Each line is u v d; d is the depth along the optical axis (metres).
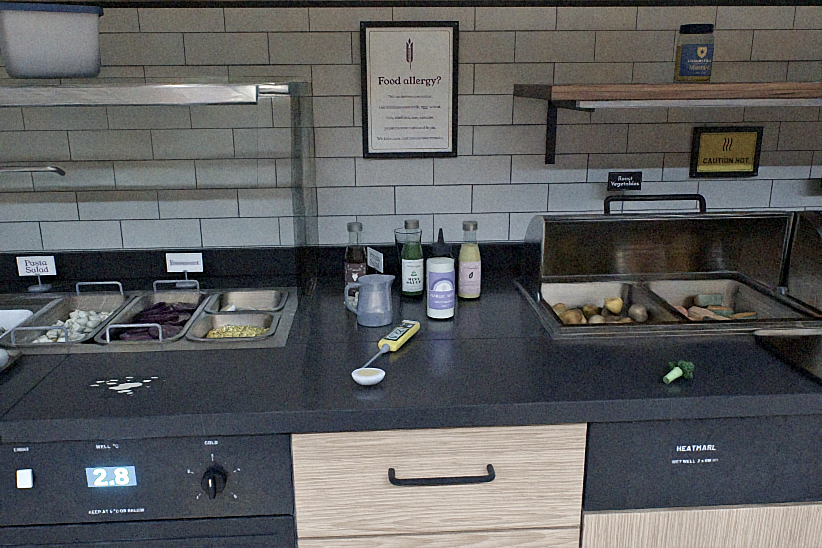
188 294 1.627
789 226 1.504
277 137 1.721
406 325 1.357
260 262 1.787
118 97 1.185
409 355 1.266
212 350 1.297
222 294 1.622
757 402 1.099
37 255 1.749
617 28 1.698
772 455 1.150
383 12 1.657
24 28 1.239
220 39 1.652
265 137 1.719
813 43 1.735
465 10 1.666
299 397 1.102
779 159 1.810
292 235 1.789
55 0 1.614
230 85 1.305
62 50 1.282
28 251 1.761
